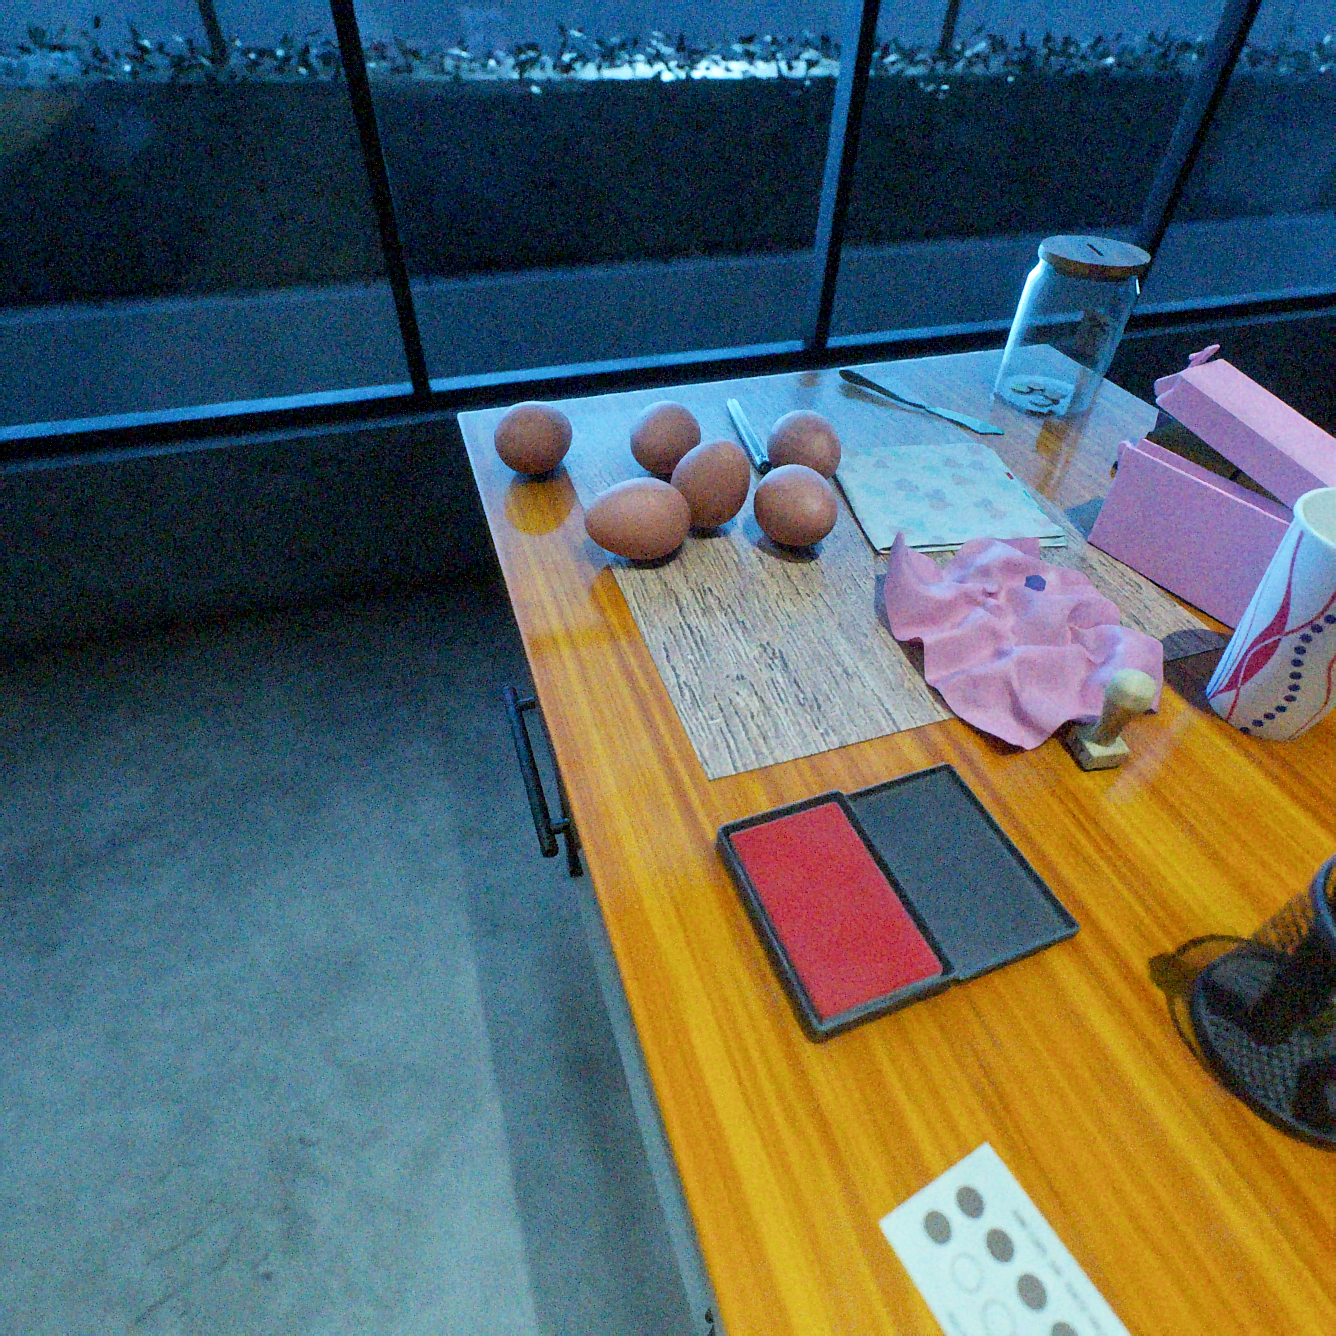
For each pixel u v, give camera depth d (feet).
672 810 1.372
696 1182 0.962
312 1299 3.255
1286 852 1.343
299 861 4.778
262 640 6.227
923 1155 0.990
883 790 1.401
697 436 2.120
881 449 2.326
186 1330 3.170
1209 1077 1.069
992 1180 0.970
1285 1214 0.954
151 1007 4.108
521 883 4.719
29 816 4.951
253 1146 3.656
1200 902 1.267
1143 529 1.880
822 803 1.355
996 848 1.321
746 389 2.643
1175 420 2.129
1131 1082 1.062
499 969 4.323
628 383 6.475
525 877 4.750
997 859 1.306
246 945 4.374
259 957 4.326
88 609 6.012
